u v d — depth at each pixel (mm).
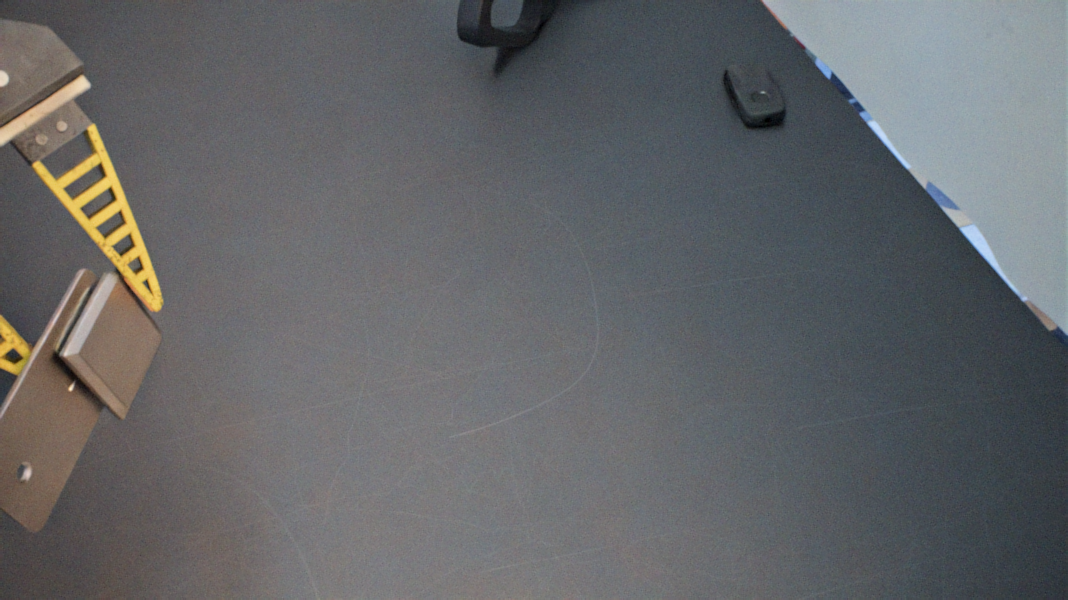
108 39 867
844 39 768
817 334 627
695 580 524
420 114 783
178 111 798
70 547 551
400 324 645
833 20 774
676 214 700
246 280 676
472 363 623
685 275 663
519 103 787
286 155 758
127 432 599
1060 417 580
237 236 703
